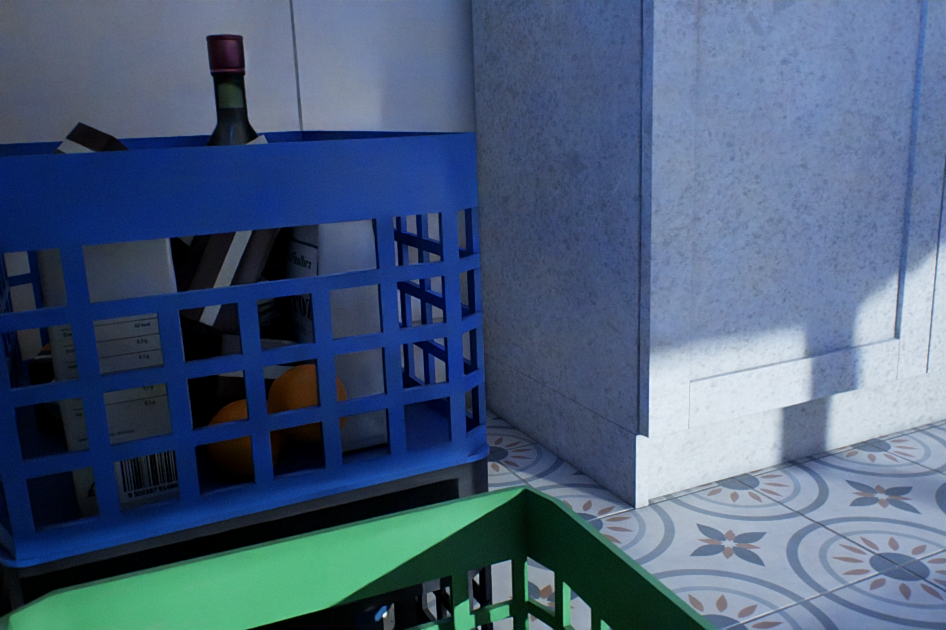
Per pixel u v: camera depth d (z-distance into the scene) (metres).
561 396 1.083
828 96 0.950
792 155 0.944
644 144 0.862
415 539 0.501
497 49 1.118
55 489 0.539
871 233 1.022
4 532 0.461
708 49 0.868
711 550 0.867
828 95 0.950
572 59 0.959
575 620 0.758
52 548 0.457
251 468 0.530
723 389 0.957
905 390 1.142
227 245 0.553
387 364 0.525
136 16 1.006
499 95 1.129
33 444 0.616
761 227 0.945
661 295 0.893
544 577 0.829
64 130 0.997
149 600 0.445
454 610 0.522
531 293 1.120
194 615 0.456
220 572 0.457
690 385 0.935
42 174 0.421
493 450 1.142
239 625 0.468
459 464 0.562
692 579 0.816
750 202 0.931
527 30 1.041
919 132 1.012
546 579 0.825
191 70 1.043
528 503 0.524
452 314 0.538
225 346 0.546
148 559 0.482
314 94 1.113
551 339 1.088
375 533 0.490
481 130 1.192
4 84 0.962
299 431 0.519
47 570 0.458
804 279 0.989
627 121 0.880
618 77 0.884
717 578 0.816
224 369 0.480
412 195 0.511
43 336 0.796
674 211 0.879
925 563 0.829
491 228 1.204
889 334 1.071
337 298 0.547
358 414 0.570
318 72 1.110
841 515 0.929
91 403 0.452
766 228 0.948
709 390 0.948
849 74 0.957
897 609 0.756
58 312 0.436
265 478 0.504
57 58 0.980
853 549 0.859
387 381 0.527
